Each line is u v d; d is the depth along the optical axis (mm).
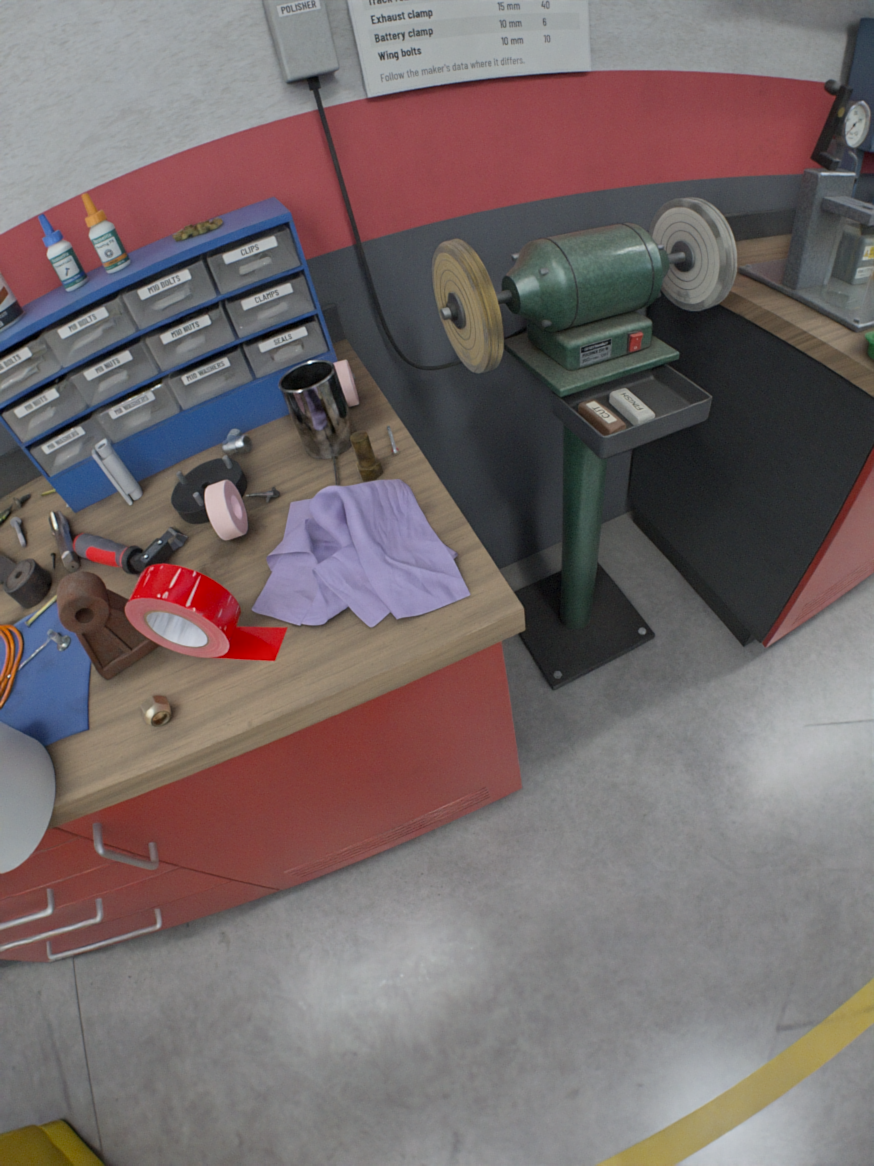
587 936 978
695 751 1208
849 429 771
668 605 1489
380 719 610
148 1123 741
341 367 693
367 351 967
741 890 978
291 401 600
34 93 433
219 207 668
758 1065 732
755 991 832
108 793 421
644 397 829
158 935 1042
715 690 1301
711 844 1059
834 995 784
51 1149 624
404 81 620
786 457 947
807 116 881
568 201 888
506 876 1089
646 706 1306
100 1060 829
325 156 677
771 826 1055
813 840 1010
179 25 456
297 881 1018
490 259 925
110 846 583
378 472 627
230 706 456
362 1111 775
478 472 1325
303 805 711
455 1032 877
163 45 466
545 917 1018
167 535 590
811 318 788
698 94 785
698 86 772
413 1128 747
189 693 470
